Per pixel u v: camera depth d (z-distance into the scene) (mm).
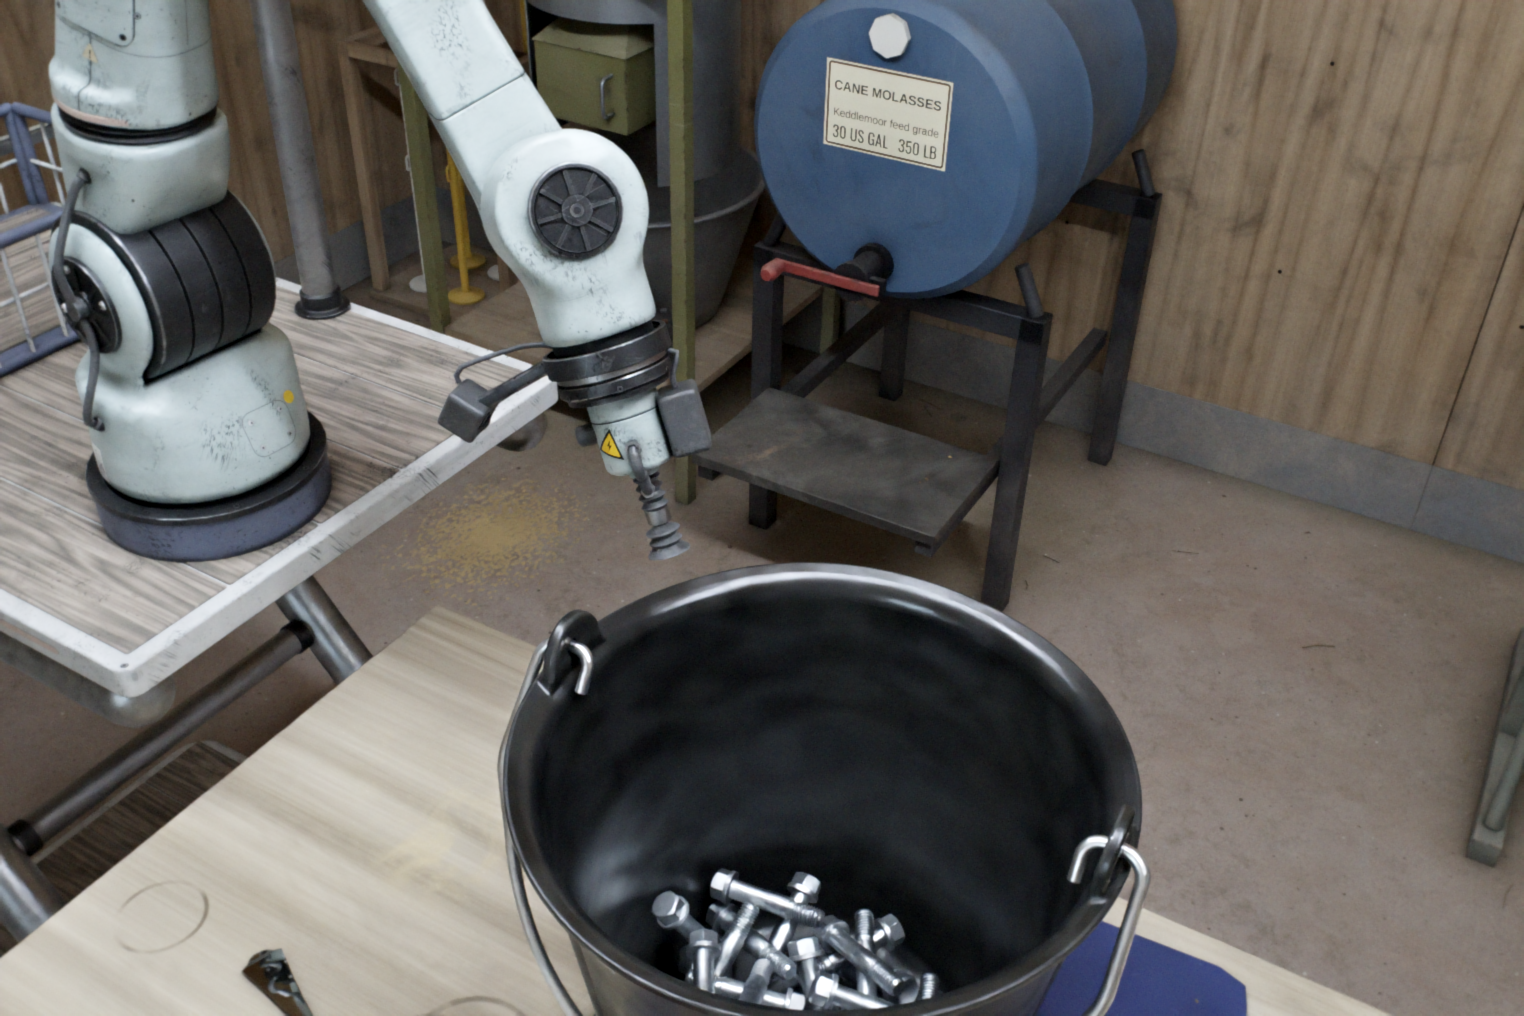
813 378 2616
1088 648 2469
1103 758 715
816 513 2780
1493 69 2312
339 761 1061
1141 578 2633
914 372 3188
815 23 2070
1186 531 2756
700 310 2881
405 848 995
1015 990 597
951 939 877
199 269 952
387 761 1062
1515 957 1959
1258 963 931
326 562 1079
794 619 831
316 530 1074
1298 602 2585
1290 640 2498
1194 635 2503
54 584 1013
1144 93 2368
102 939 928
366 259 3543
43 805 1394
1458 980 1927
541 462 2906
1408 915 2014
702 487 2845
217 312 972
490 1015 887
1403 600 2596
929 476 2319
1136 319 2762
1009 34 2014
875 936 885
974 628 801
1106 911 628
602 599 2551
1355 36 2392
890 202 2154
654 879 862
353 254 3498
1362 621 2544
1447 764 2258
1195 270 2737
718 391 3150
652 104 2630
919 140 2078
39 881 1357
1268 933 1984
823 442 2396
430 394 1236
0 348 1261
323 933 935
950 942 879
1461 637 2514
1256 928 1990
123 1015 882
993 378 3089
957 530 2744
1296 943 1971
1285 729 2315
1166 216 2713
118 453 1003
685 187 2415
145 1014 883
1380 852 2107
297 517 1065
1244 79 2517
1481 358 2547
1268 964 930
